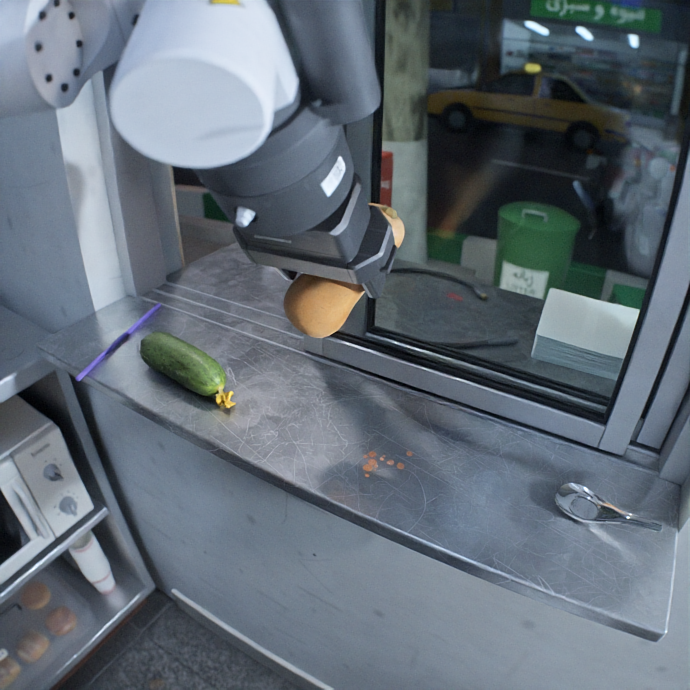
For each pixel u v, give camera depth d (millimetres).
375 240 348
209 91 169
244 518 822
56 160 644
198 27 157
